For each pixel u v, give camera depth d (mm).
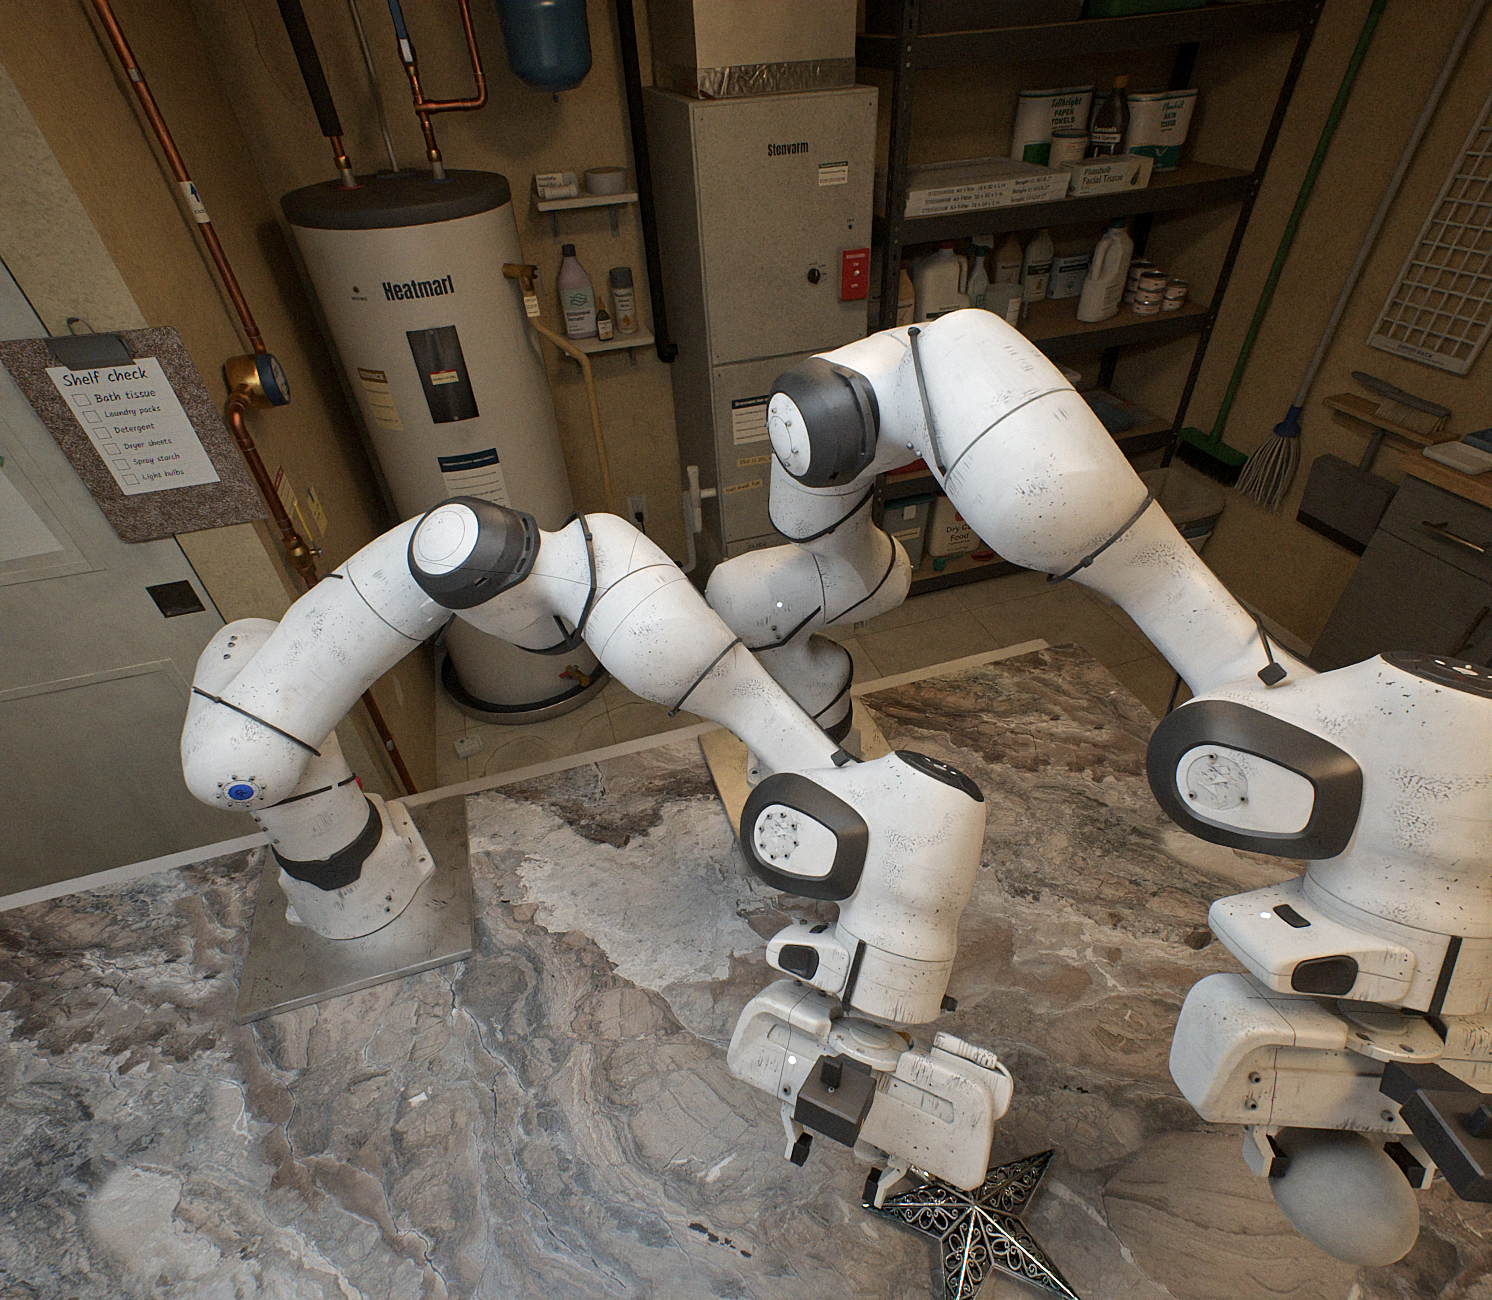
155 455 1284
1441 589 1875
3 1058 932
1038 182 2234
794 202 1951
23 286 1123
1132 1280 729
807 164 1910
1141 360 3025
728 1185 797
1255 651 554
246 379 1426
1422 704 403
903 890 548
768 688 737
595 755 1270
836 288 2111
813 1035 588
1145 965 958
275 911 1046
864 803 574
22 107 1025
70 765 1589
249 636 861
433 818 1157
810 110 1844
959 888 554
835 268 2078
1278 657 547
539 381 2127
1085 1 2125
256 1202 805
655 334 2501
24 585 1366
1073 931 997
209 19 1873
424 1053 911
